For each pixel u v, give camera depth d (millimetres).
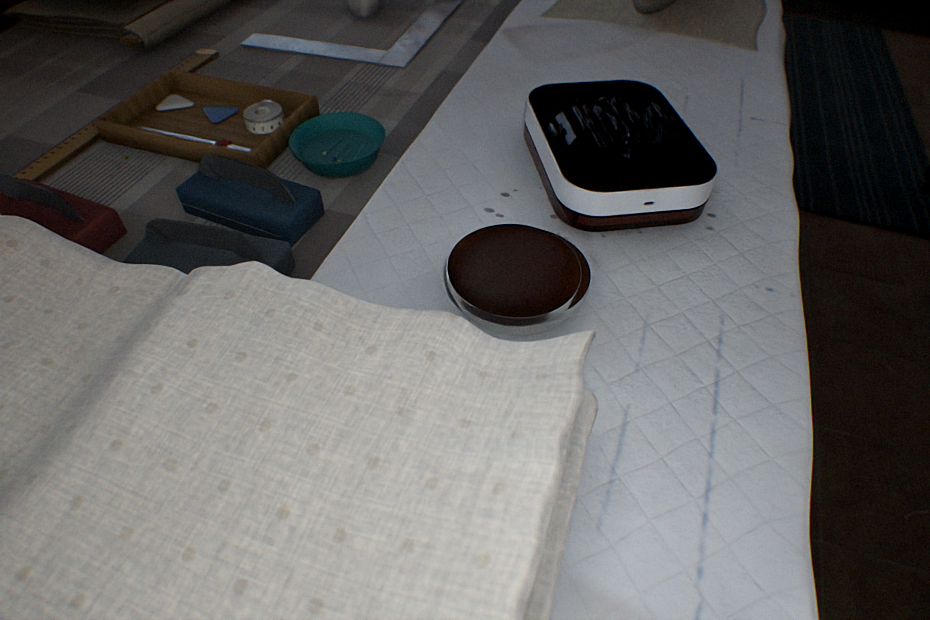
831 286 1708
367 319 339
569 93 572
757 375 403
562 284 416
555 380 295
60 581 259
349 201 564
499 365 318
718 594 306
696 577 312
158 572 262
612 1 858
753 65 728
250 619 248
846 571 1156
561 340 318
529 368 315
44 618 248
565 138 508
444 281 463
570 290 412
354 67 754
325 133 624
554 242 446
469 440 285
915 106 2465
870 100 2477
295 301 345
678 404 386
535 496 248
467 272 424
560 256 436
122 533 273
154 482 286
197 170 600
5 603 251
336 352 327
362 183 584
